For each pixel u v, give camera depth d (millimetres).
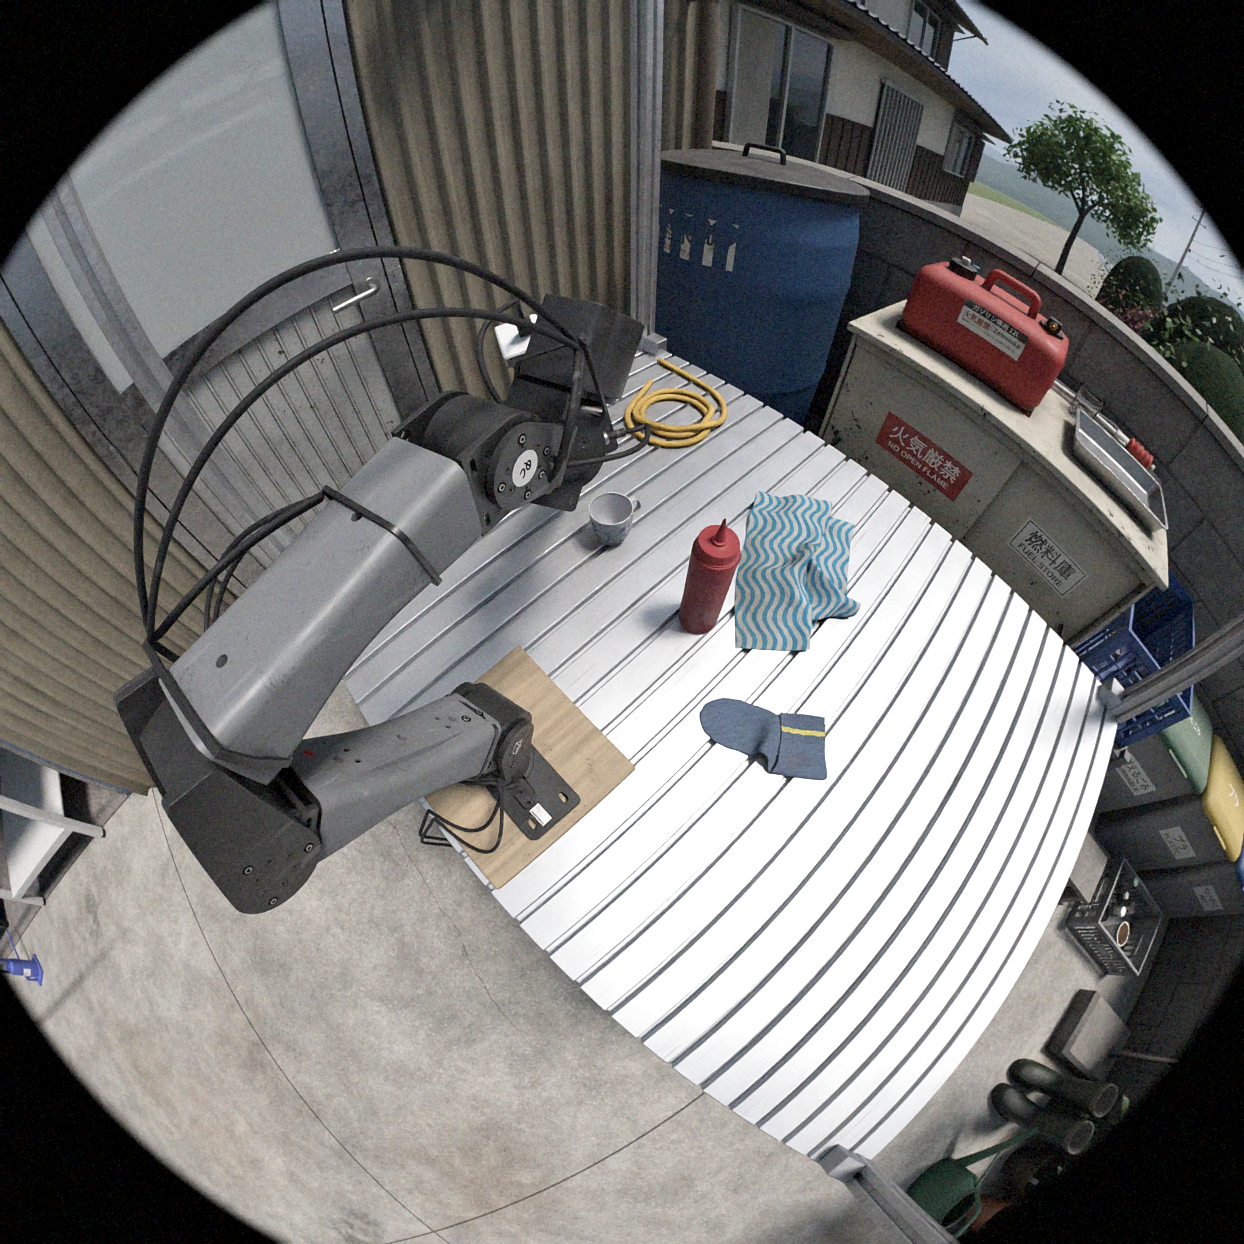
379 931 1044
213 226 473
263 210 530
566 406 265
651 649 613
